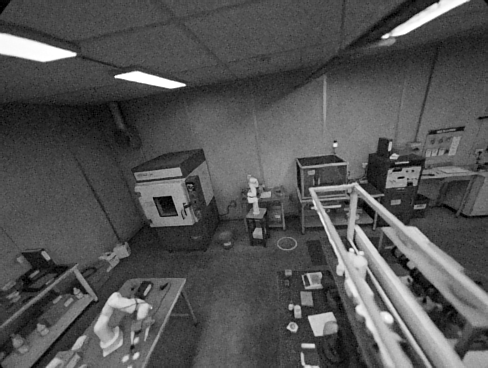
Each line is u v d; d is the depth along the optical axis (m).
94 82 2.090
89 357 1.527
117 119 3.645
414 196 3.227
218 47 1.575
